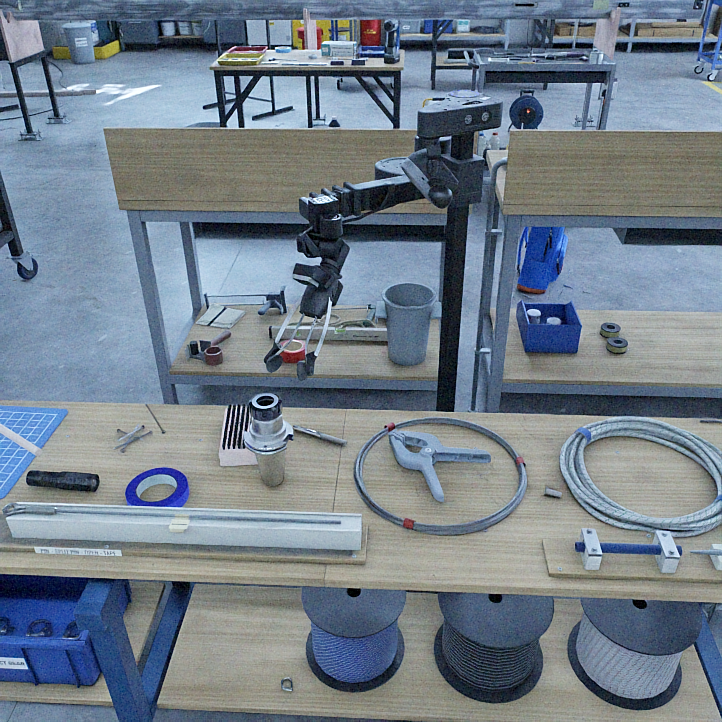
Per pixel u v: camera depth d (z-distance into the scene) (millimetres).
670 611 1582
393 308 2696
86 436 1591
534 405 2937
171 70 8965
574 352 2896
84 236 4484
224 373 2808
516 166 2296
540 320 3119
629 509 1385
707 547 1289
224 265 4104
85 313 3636
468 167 1523
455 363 1818
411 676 1674
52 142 6278
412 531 1342
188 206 2432
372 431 1597
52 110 7263
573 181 2311
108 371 3181
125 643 1469
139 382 3105
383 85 4948
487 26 10060
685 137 2218
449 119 1377
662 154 2249
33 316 3614
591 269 4015
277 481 1444
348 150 2299
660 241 2494
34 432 1600
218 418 1642
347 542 1278
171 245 4353
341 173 2341
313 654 1721
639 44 10264
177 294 3804
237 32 9933
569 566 1255
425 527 1337
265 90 7953
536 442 1559
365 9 5832
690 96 7523
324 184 2364
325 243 1430
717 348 2919
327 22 9919
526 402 2955
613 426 1563
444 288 1717
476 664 1590
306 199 1459
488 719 1584
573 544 1298
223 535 1287
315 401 2975
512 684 1622
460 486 1444
